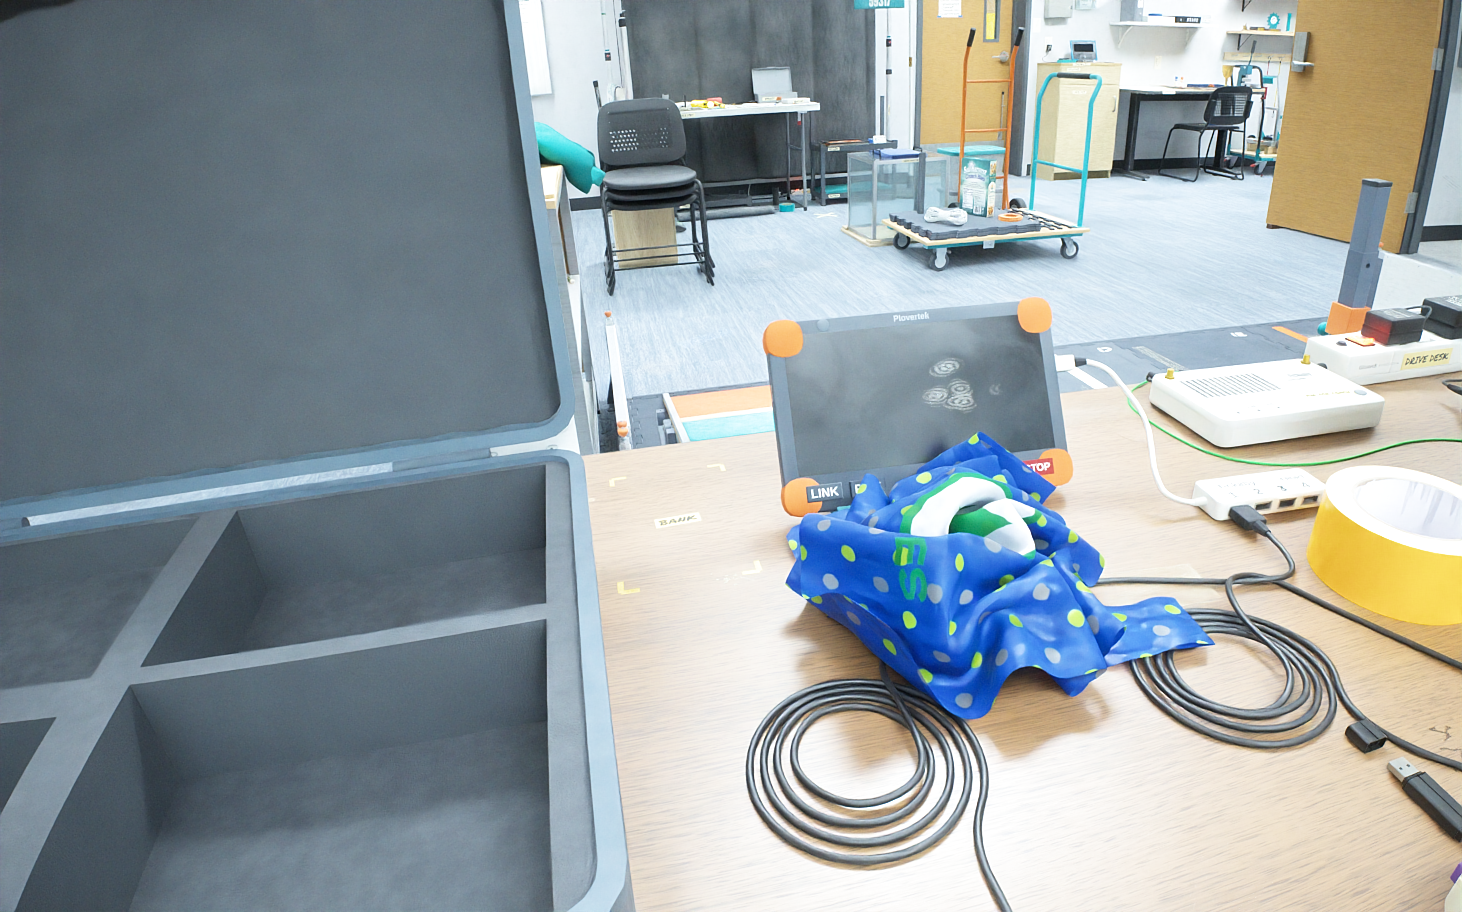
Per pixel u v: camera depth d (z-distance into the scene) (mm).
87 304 460
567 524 435
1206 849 326
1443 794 325
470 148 493
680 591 516
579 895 237
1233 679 417
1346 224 4428
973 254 4422
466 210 501
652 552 558
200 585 407
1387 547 439
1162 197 5883
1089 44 6515
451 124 490
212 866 310
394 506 490
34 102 429
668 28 5720
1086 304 3502
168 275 468
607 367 3060
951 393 584
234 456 495
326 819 334
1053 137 6557
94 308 460
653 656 461
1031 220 4330
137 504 2229
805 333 575
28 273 447
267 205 474
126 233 460
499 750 370
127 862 296
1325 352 768
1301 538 531
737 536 571
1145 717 398
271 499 474
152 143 453
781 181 6618
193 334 480
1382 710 385
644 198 3769
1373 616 452
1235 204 5598
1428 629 436
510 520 513
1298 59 4425
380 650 349
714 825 356
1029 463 585
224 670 335
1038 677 430
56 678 373
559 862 248
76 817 270
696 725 411
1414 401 722
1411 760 354
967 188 4337
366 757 367
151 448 484
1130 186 6366
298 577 494
